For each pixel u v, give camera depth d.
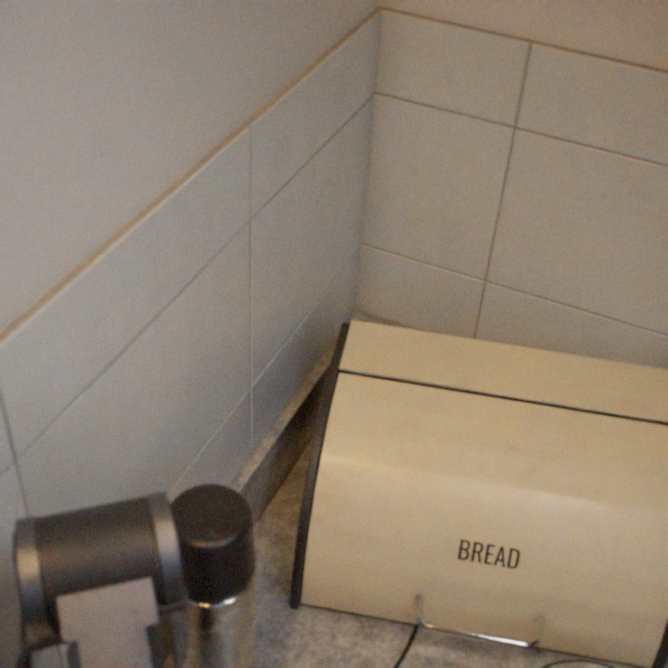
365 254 1.189
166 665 0.955
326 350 1.182
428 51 1.002
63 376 0.644
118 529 0.517
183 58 0.677
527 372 1.040
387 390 1.013
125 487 0.783
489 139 1.031
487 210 1.082
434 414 0.993
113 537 0.514
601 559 0.940
